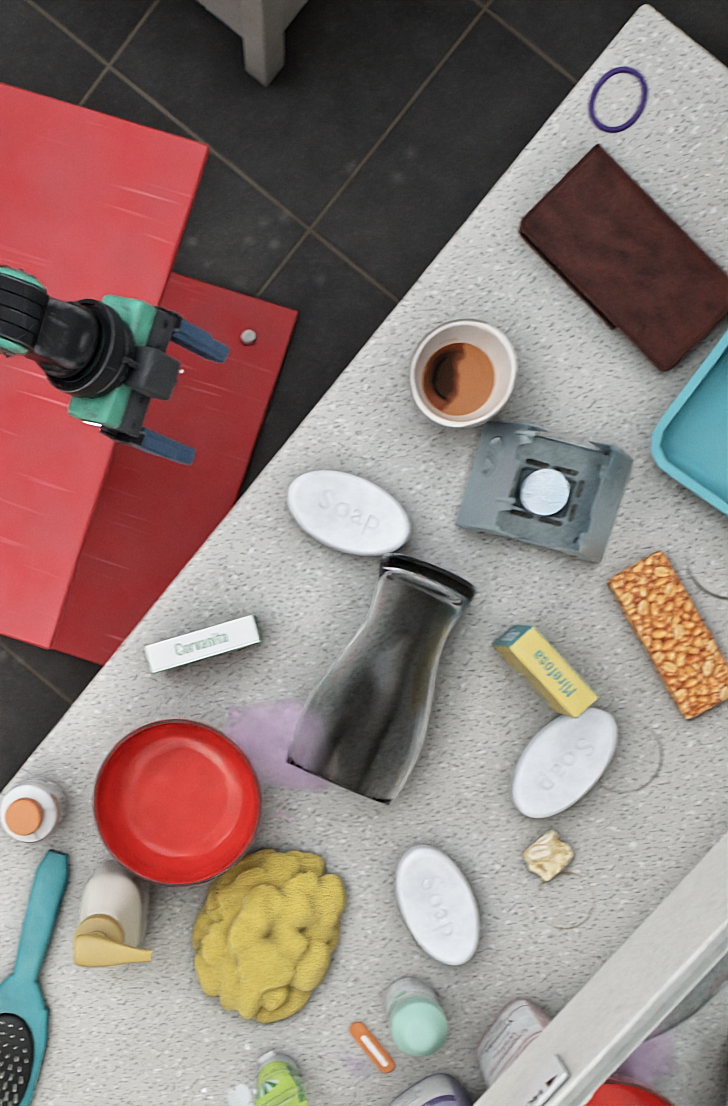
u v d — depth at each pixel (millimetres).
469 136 1869
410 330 1096
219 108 1902
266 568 1130
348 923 1155
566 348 1084
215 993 1156
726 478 1077
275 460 1120
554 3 1838
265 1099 1112
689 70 1051
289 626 1133
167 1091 1189
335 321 1916
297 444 1116
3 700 2031
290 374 1931
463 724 1126
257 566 1130
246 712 1145
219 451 1941
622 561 1097
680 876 1119
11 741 2037
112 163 1134
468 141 1870
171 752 1133
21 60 1926
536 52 1849
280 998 1142
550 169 1070
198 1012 1178
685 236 1049
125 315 918
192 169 1127
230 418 1935
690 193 1061
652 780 1113
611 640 1105
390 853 1144
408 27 1862
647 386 1080
